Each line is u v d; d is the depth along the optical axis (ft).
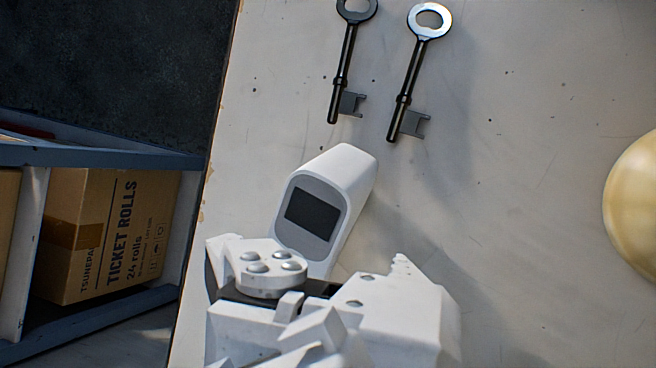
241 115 0.952
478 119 0.810
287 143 0.921
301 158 0.912
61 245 2.714
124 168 2.684
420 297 0.430
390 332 0.359
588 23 0.757
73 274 2.728
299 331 0.274
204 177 0.980
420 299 0.426
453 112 0.822
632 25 0.738
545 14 0.776
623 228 0.716
